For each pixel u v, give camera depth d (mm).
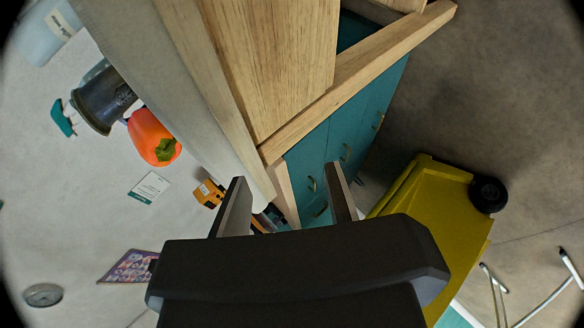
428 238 68
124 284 1419
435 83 824
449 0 516
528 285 897
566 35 255
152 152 158
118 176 889
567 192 484
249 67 186
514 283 1028
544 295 769
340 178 113
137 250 1336
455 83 741
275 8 156
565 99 365
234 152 188
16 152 380
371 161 1718
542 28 316
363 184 2106
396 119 1186
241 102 211
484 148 803
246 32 156
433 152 1109
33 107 385
